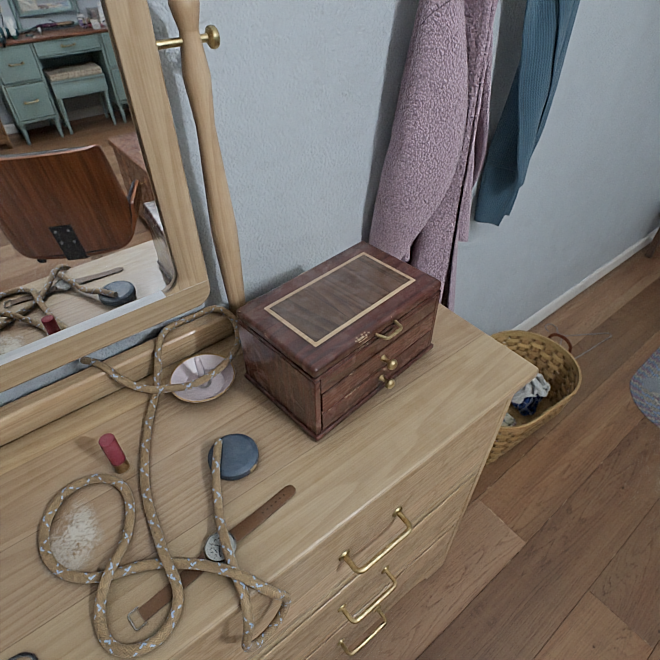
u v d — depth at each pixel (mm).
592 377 1894
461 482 926
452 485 896
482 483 1546
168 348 754
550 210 1600
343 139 863
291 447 659
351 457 647
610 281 2387
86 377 693
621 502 1490
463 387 740
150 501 588
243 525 570
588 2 1103
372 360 662
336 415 667
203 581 526
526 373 762
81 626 492
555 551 1378
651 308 2222
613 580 1315
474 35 745
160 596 512
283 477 624
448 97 782
